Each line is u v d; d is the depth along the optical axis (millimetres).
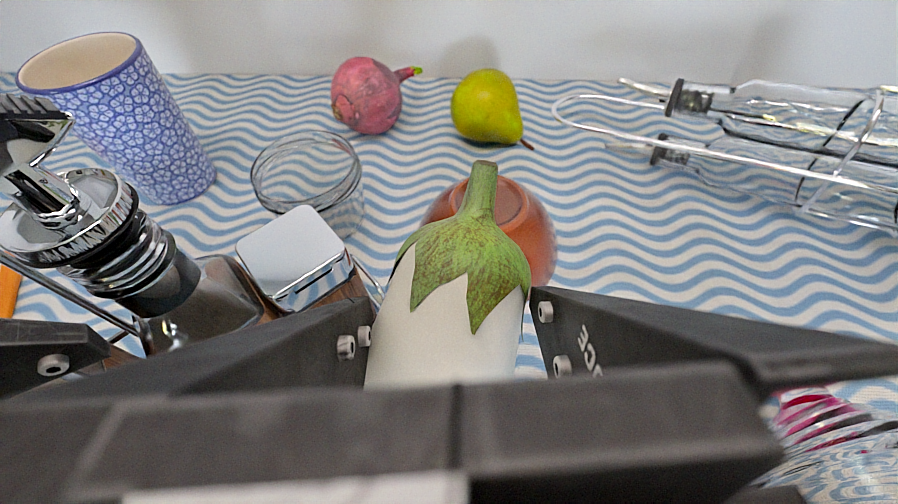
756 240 318
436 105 436
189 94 461
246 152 396
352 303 109
